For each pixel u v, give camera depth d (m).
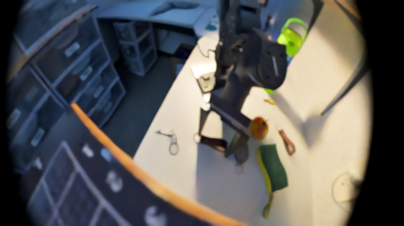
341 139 0.163
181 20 0.773
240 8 0.186
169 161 0.282
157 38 1.591
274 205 0.212
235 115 0.213
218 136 0.320
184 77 0.446
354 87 0.141
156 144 0.305
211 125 0.338
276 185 0.217
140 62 1.323
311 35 0.349
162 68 1.615
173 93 0.402
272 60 0.139
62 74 0.565
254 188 0.241
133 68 1.511
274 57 0.138
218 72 0.382
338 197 0.125
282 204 0.210
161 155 0.289
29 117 0.364
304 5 0.401
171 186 0.250
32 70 0.357
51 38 0.403
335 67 0.214
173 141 0.311
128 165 0.053
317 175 0.215
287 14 0.603
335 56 0.214
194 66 0.468
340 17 0.183
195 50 0.551
